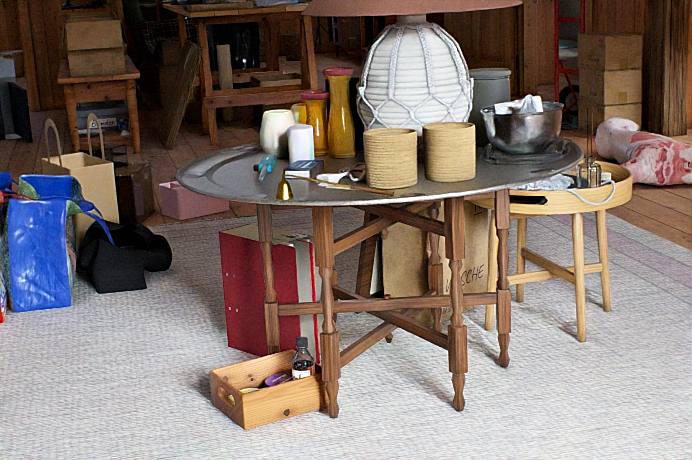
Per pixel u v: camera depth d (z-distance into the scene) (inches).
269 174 93.57
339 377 91.28
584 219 155.37
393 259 114.93
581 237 104.79
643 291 121.54
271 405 91.21
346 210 168.69
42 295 126.05
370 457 84.35
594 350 104.42
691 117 228.15
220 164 98.97
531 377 98.58
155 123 278.24
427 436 87.53
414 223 92.78
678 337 106.73
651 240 142.45
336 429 89.72
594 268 113.55
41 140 259.25
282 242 101.71
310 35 244.24
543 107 97.24
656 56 219.19
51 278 125.93
